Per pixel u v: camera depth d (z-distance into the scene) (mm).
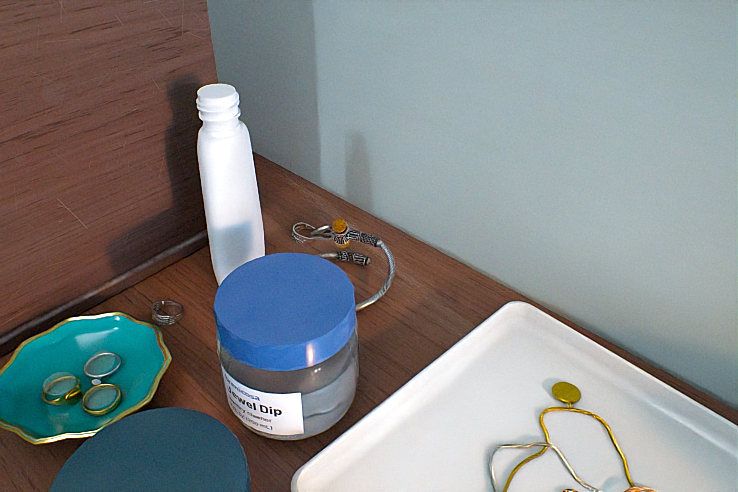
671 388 325
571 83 334
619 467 302
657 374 356
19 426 295
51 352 346
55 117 325
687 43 285
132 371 344
